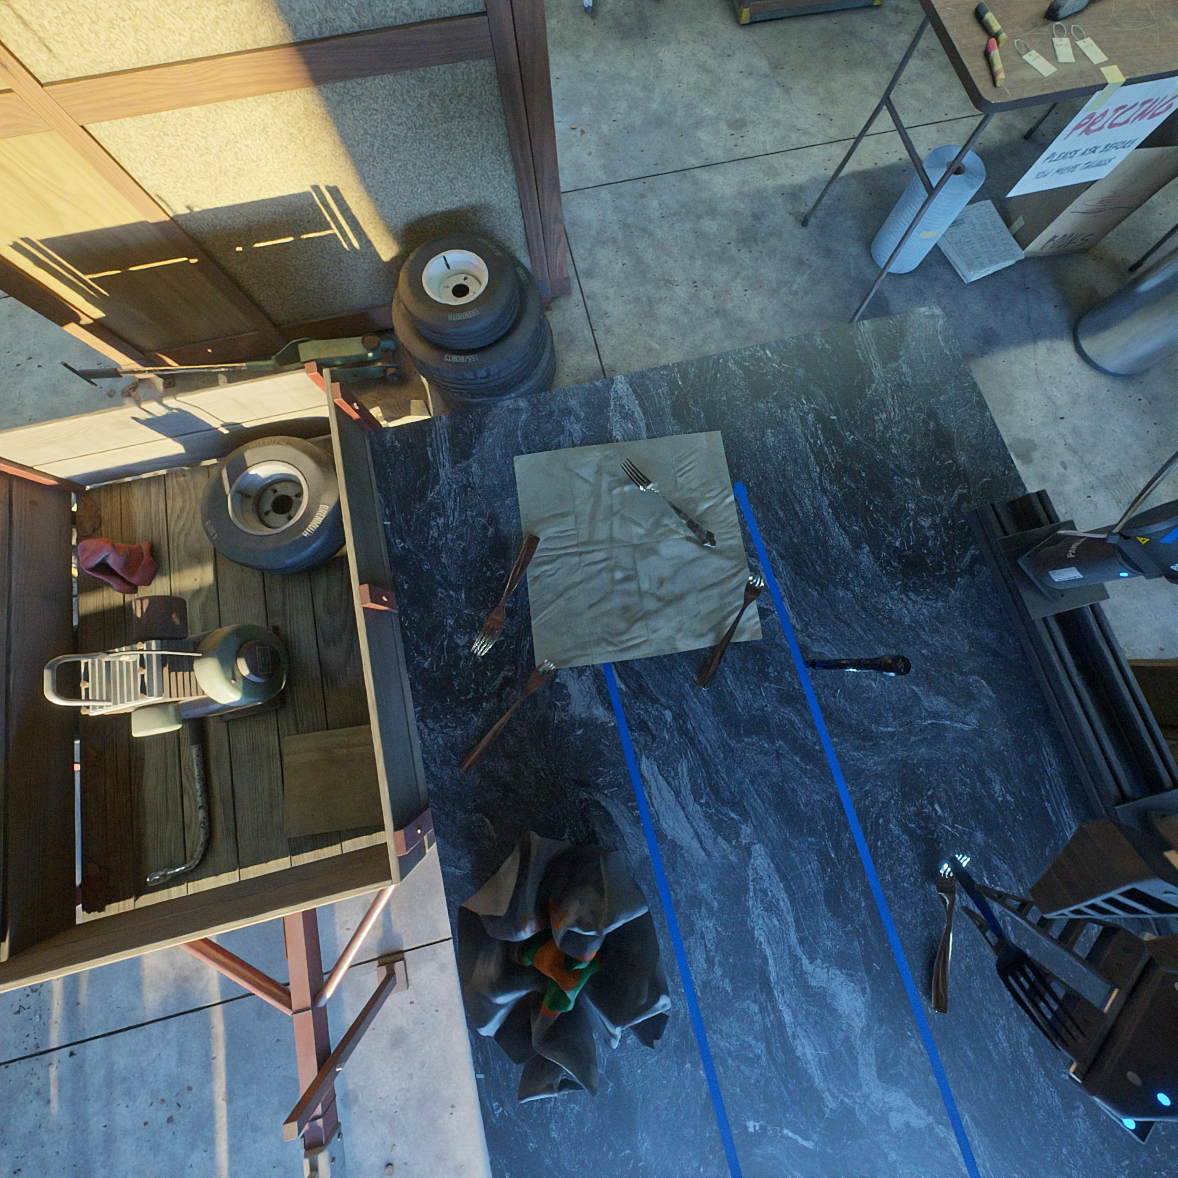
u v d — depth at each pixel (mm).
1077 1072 252
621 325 1673
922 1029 468
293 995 972
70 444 972
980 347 1670
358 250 1347
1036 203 1660
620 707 529
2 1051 1207
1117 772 492
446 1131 1182
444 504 577
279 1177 1159
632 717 527
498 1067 458
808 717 529
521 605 552
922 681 539
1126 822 476
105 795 985
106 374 1340
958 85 1925
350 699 1030
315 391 995
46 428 914
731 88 1909
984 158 1848
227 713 981
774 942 483
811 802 511
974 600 559
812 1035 466
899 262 1685
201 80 924
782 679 538
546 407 606
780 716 529
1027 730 529
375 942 1266
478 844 499
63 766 970
